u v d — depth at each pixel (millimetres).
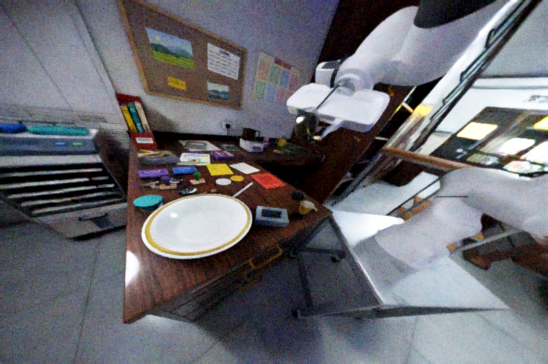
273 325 682
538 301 1054
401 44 249
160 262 278
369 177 2174
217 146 1078
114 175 747
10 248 779
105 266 780
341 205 1828
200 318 660
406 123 1297
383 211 1877
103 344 548
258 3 818
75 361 506
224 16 783
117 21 625
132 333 585
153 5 637
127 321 202
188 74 859
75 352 522
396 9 837
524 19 1144
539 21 1802
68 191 668
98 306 638
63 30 572
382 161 1861
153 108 887
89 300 650
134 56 705
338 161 1372
